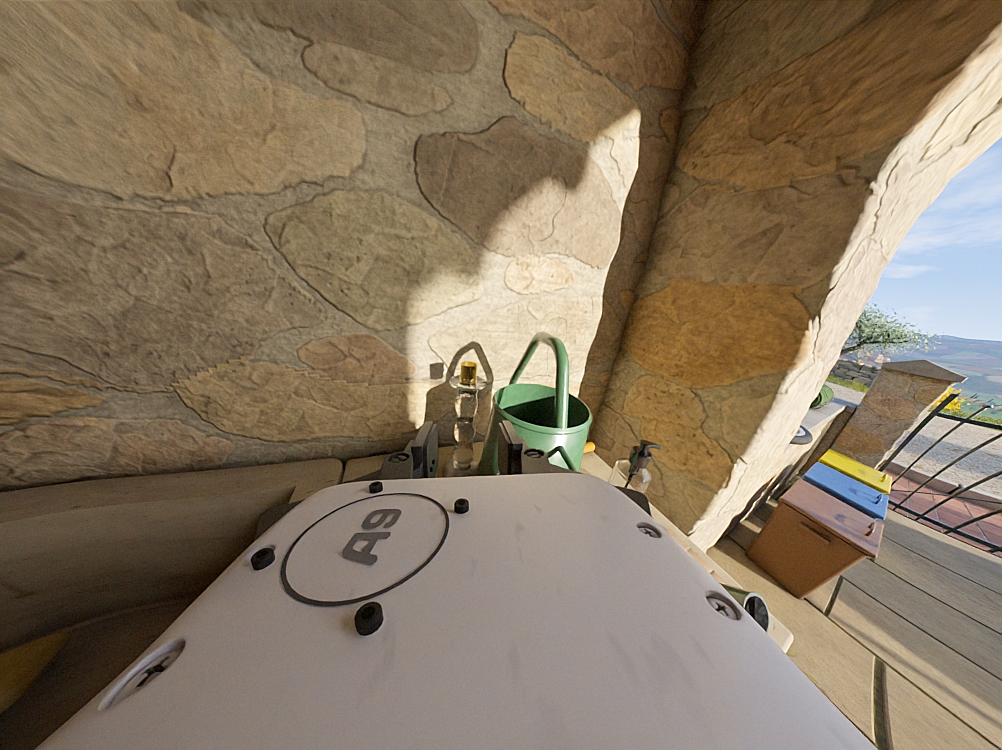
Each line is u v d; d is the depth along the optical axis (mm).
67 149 185
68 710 244
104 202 206
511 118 332
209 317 292
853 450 1551
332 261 324
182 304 274
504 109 328
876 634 769
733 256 376
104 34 173
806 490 1031
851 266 266
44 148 182
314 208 293
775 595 928
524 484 68
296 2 200
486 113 323
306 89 238
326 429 418
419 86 275
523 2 267
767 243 332
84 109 181
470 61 283
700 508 445
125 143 195
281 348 349
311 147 263
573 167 393
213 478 339
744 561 1098
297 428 397
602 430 690
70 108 179
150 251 238
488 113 324
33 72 170
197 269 267
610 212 455
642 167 437
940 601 911
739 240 364
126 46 177
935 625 820
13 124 175
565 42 306
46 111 176
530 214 401
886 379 1380
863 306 376
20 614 267
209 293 282
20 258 200
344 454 455
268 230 285
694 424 457
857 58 220
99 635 292
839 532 786
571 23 294
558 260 460
